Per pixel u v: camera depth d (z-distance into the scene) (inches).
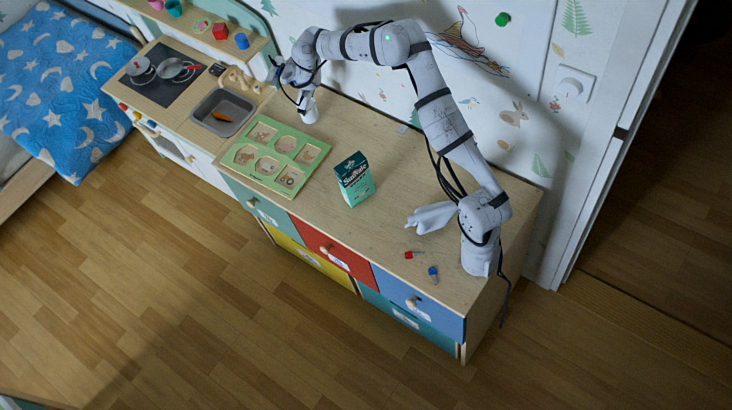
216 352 85.24
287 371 82.15
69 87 96.43
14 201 96.30
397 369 79.89
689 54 99.20
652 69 40.89
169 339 87.45
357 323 84.13
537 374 76.70
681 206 85.48
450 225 61.06
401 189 64.25
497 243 52.46
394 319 83.57
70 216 102.30
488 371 77.87
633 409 72.81
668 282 80.14
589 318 79.34
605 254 83.58
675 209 85.39
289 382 81.31
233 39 71.98
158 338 87.82
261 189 67.20
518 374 77.08
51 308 93.40
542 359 77.57
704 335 75.74
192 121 81.71
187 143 84.02
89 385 85.72
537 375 76.64
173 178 103.03
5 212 95.85
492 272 57.73
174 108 83.54
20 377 88.10
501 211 47.31
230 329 86.73
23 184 96.22
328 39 52.58
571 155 54.59
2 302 95.43
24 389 87.01
